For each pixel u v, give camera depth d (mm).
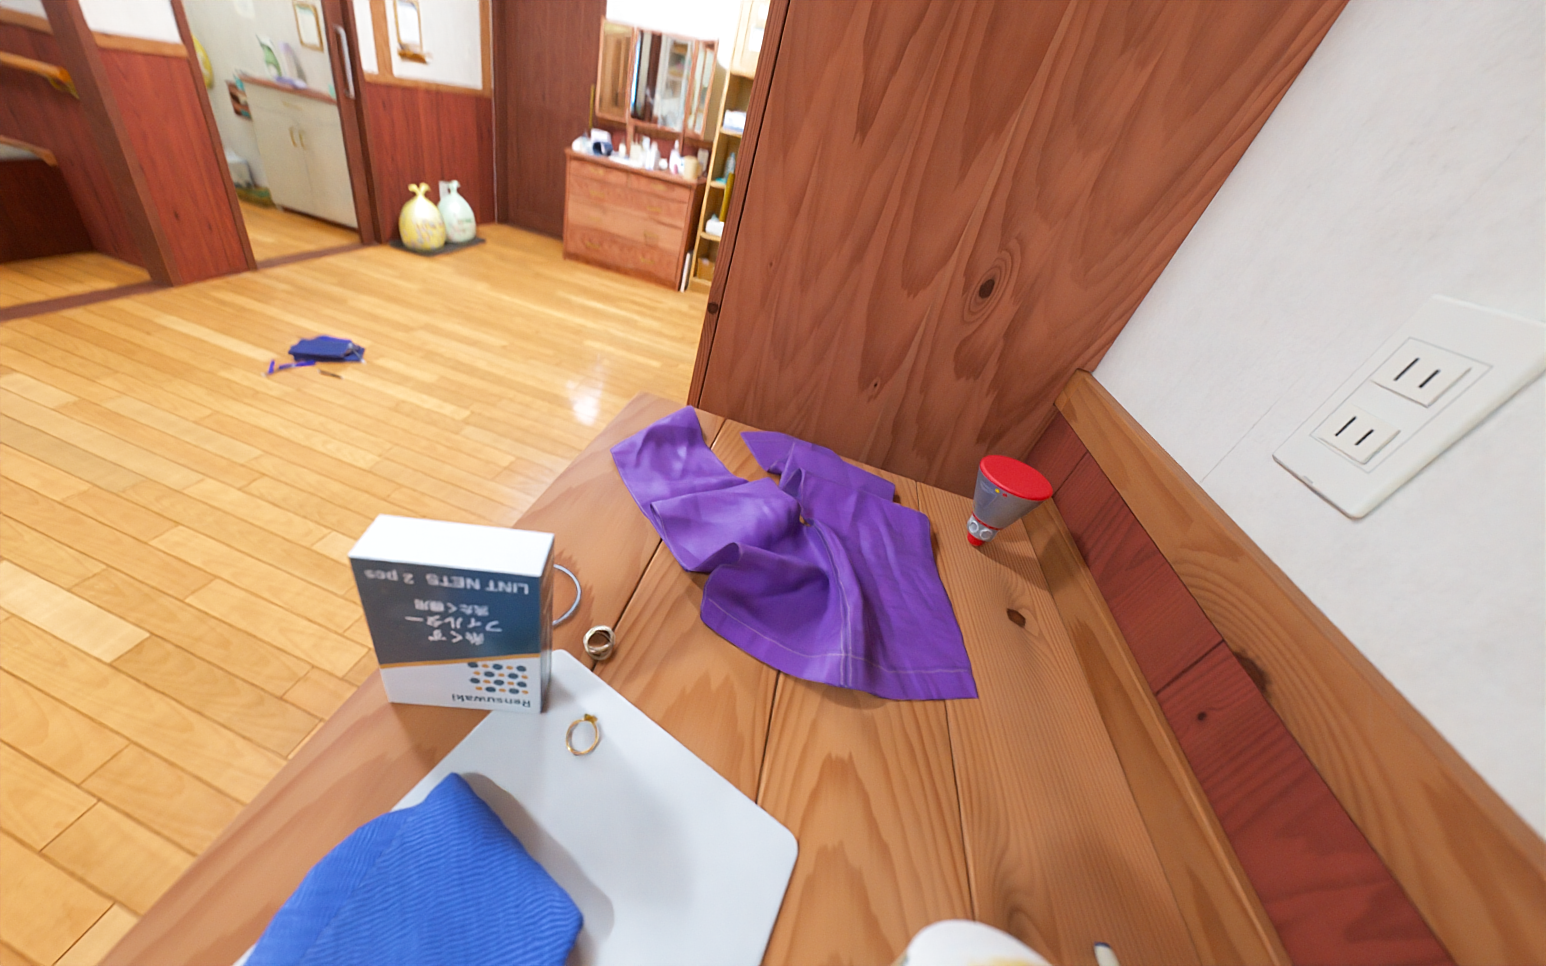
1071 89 487
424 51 3114
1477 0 318
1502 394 245
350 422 1757
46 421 1500
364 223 3194
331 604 1192
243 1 3085
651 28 3243
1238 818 293
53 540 1195
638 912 250
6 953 689
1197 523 372
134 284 2275
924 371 655
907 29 503
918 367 655
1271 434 357
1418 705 242
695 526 479
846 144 564
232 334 2083
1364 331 320
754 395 747
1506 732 214
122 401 1632
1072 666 434
